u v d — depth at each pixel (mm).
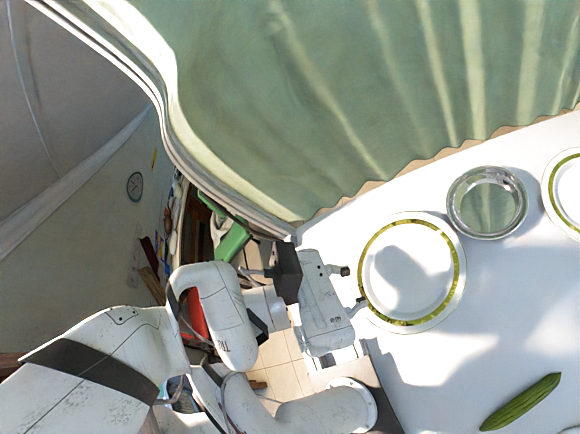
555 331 446
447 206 515
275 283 243
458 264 483
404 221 522
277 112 289
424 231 520
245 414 102
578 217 531
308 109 339
